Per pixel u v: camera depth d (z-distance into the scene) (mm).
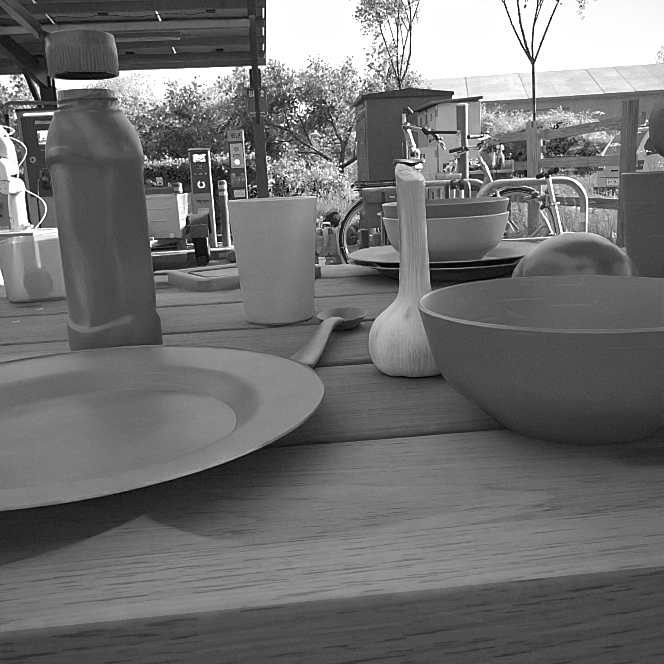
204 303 728
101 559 234
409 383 413
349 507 262
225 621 204
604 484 270
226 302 730
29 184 9727
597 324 391
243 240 586
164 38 8807
